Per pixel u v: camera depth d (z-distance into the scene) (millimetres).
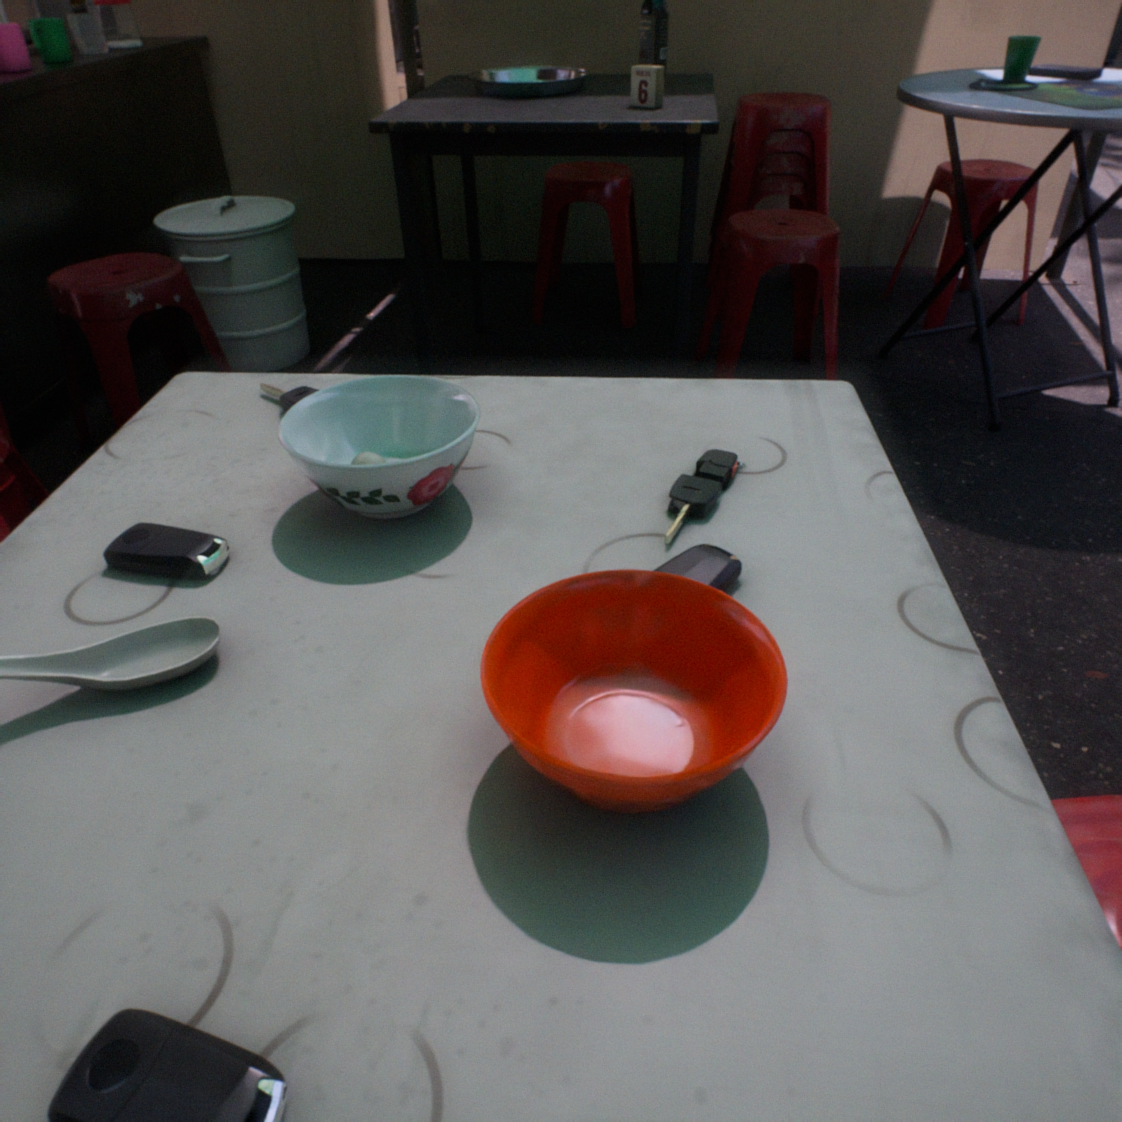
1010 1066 286
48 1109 270
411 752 401
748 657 385
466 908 336
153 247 2660
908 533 538
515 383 730
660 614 416
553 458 624
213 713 424
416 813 373
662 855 354
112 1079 275
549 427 664
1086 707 1408
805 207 2657
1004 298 2962
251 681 441
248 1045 296
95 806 379
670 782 311
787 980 310
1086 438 2144
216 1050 280
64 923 334
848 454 621
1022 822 363
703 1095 280
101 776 393
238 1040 297
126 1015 291
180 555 508
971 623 1583
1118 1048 290
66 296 1855
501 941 325
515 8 2799
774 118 2513
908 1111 275
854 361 2553
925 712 415
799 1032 296
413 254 2003
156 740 410
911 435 2174
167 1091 270
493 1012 303
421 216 3254
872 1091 280
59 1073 289
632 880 344
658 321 2847
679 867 349
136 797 383
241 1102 267
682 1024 299
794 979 311
